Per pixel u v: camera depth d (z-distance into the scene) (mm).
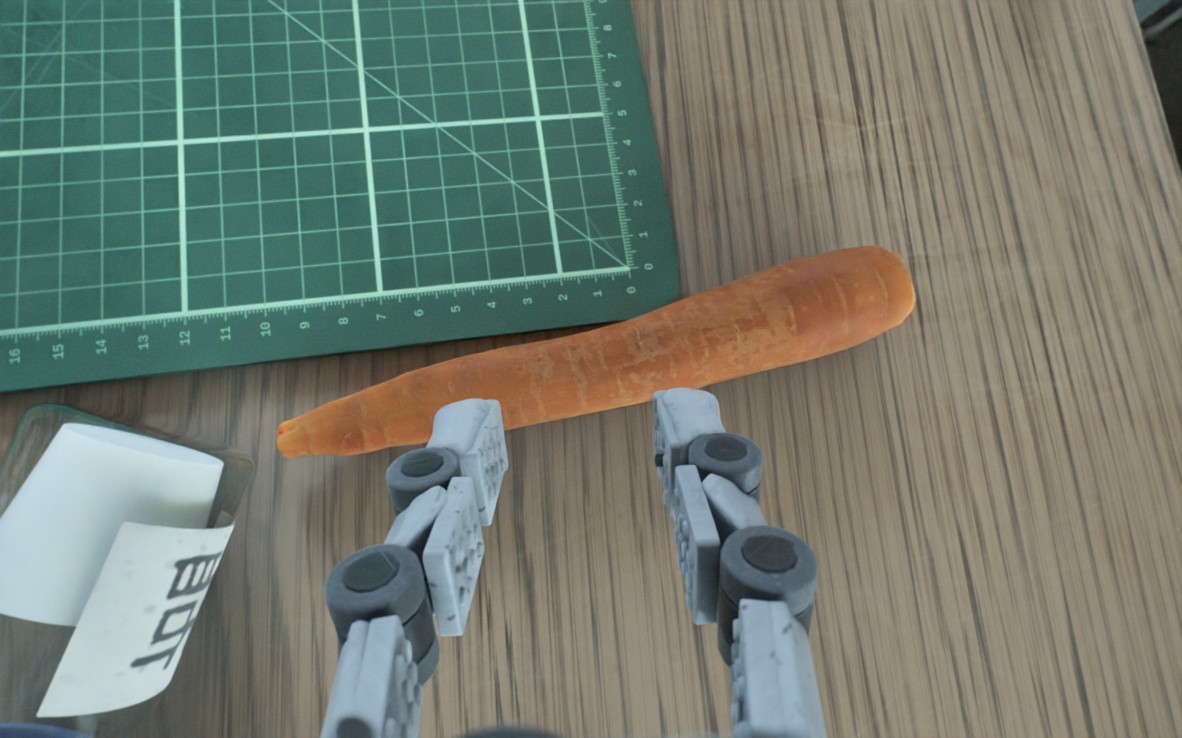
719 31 201
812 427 178
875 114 202
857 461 177
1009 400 186
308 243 167
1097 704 171
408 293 167
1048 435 185
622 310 173
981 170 202
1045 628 173
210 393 161
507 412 151
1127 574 179
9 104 166
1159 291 200
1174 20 941
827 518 173
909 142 201
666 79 195
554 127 182
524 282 172
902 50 208
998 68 211
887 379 183
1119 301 198
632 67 189
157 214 164
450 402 149
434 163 176
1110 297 198
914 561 173
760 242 188
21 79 167
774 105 198
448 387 149
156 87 171
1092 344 193
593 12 192
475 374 150
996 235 197
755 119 196
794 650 71
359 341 163
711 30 201
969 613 172
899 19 210
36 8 172
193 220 165
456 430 118
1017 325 192
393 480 104
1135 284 200
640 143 184
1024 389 188
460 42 184
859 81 203
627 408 173
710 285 183
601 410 161
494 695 154
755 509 100
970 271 194
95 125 167
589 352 153
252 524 156
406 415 148
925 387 184
